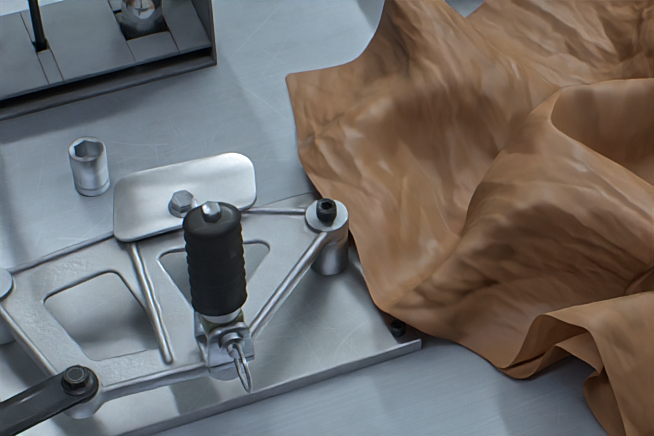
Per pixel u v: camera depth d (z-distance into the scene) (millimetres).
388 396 1114
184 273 1145
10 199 1183
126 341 1113
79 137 1175
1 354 1101
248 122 1235
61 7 1257
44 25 1246
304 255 1109
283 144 1226
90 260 1100
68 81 1219
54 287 1087
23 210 1179
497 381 1126
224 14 1293
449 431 1103
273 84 1257
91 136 1176
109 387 1044
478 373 1129
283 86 1257
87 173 1171
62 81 1218
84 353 1061
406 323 1134
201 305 1018
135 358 1061
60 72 1222
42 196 1187
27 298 1081
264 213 1128
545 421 1111
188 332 1074
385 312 1138
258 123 1236
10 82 1214
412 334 1130
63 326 1116
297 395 1110
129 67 1252
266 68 1265
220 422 1095
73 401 1032
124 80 1245
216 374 1061
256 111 1242
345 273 1154
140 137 1221
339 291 1145
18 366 1097
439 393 1118
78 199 1187
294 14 1297
